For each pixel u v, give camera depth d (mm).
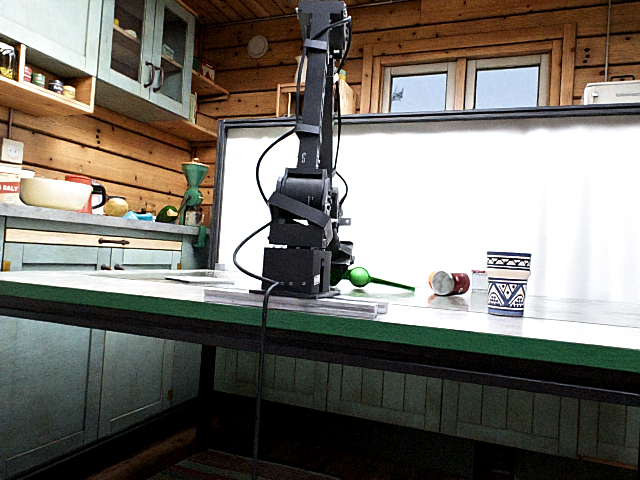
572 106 1508
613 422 1596
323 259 770
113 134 2370
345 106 2422
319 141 834
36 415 1425
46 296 879
